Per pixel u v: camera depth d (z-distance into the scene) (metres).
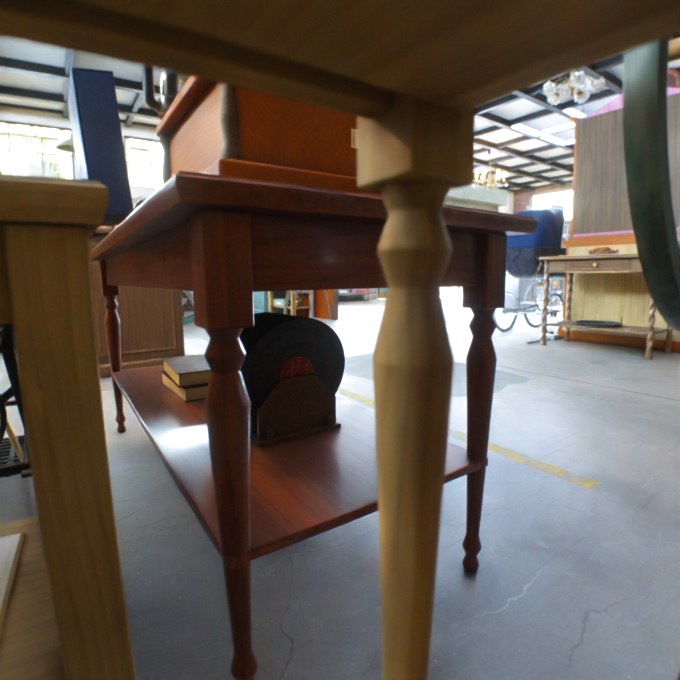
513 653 0.624
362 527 0.975
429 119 0.234
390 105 0.238
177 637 0.661
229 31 0.160
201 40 0.177
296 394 0.898
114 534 0.383
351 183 0.589
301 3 0.143
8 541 0.575
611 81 5.575
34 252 0.326
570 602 0.724
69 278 0.342
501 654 0.624
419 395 0.261
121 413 1.573
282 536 0.551
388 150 0.246
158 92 5.957
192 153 0.653
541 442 1.459
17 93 5.761
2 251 0.328
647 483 1.142
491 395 0.758
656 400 1.917
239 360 0.485
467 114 0.251
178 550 0.888
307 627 0.685
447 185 0.256
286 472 0.737
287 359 0.878
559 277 4.135
